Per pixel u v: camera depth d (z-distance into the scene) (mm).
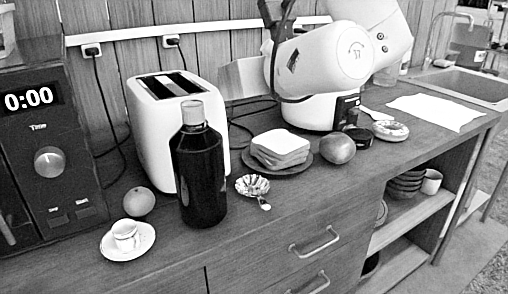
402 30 327
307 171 700
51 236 475
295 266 724
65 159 433
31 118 391
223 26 961
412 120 979
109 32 792
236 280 620
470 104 1127
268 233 558
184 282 538
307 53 314
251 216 563
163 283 467
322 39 295
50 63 384
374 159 750
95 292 412
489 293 1336
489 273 1442
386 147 806
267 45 374
